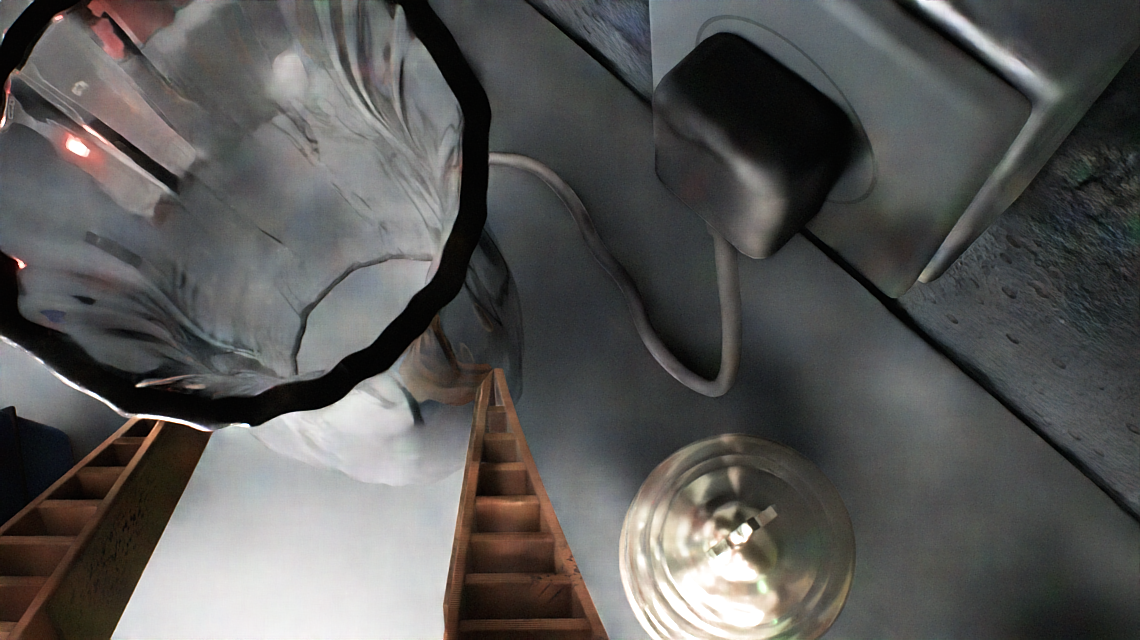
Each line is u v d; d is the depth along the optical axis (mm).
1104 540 310
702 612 266
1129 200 208
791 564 262
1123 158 200
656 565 274
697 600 266
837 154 178
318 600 334
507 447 179
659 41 217
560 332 355
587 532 331
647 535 279
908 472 324
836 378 338
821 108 174
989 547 313
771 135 173
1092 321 254
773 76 177
